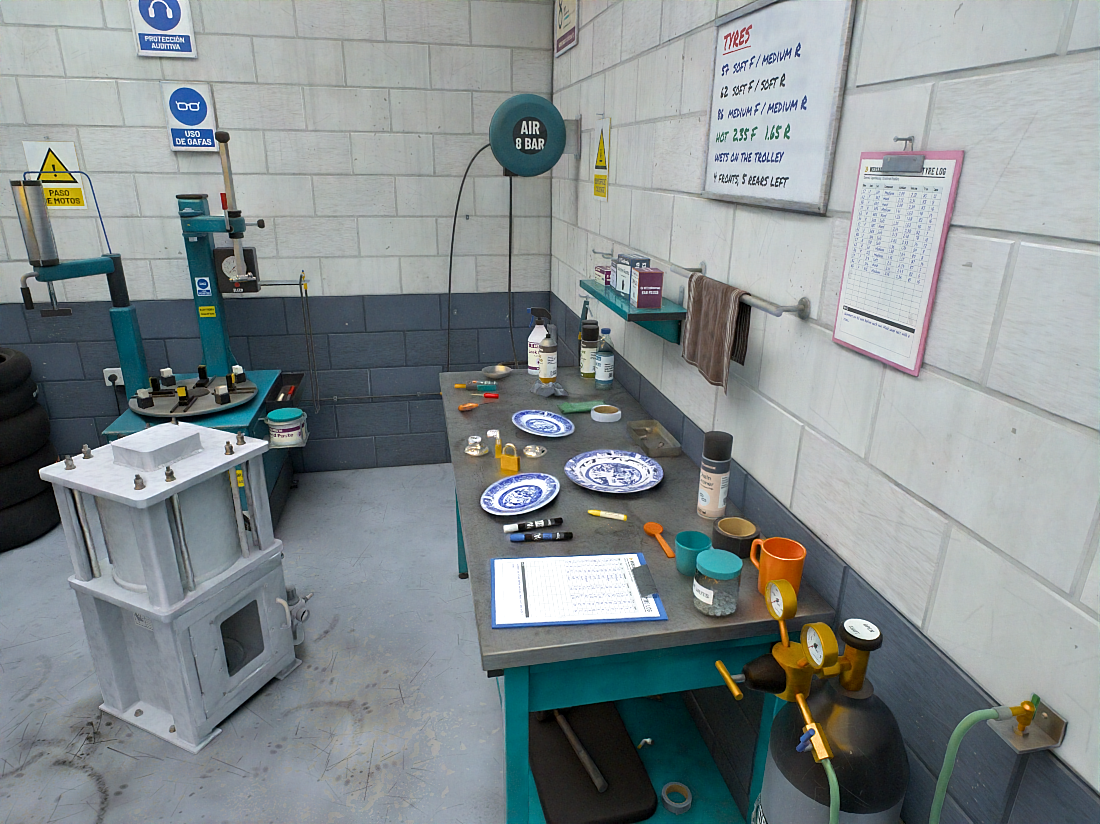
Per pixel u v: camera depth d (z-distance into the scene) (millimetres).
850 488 1226
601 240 2746
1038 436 846
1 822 1840
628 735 1840
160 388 3026
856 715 1015
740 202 1581
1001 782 932
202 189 3318
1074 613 812
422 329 3759
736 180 1571
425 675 2385
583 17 2824
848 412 1220
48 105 3084
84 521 1999
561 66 3262
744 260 1571
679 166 1915
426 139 3440
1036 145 827
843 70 1166
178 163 3264
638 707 1977
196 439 2054
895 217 1062
